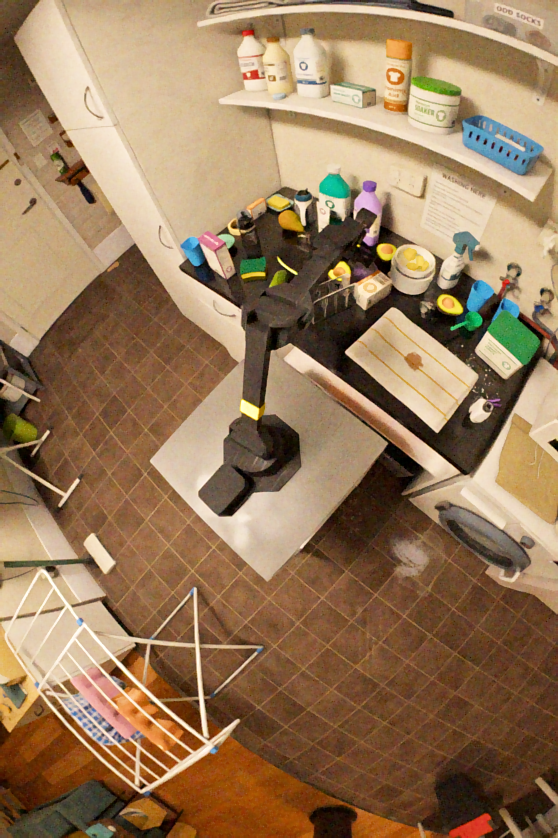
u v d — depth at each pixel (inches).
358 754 48.09
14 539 51.40
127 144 24.20
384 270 39.27
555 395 23.36
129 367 80.89
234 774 47.89
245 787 46.25
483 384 33.64
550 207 21.44
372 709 51.91
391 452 64.77
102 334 85.75
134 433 75.16
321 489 32.29
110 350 83.50
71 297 90.72
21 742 47.52
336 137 32.05
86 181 65.93
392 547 62.32
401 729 49.27
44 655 35.25
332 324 37.52
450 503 46.54
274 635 59.28
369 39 15.99
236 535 31.77
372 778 44.99
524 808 29.45
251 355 21.75
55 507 71.81
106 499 71.07
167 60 17.81
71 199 66.52
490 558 47.26
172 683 56.89
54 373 84.30
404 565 60.97
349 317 37.59
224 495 30.91
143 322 84.82
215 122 29.51
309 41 16.26
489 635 53.82
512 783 36.15
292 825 40.23
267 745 50.73
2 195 47.28
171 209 35.96
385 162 31.50
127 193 35.06
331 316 37.85
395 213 38.19
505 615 54.59
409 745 47.42
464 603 56.92
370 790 43.53
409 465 66.56
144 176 29.24
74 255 81.21
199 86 23.43
